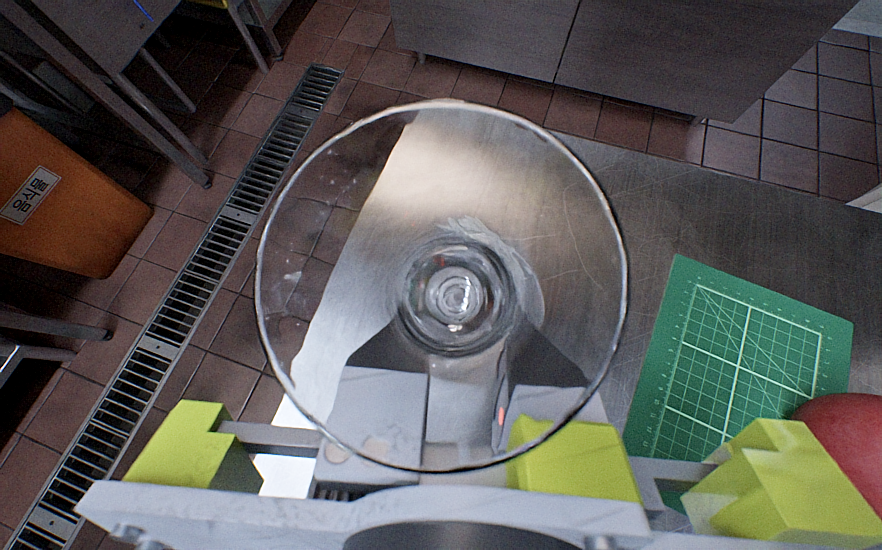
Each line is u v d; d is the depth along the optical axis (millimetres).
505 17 1134
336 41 1585
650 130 1374
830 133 1340
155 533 79
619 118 1394
